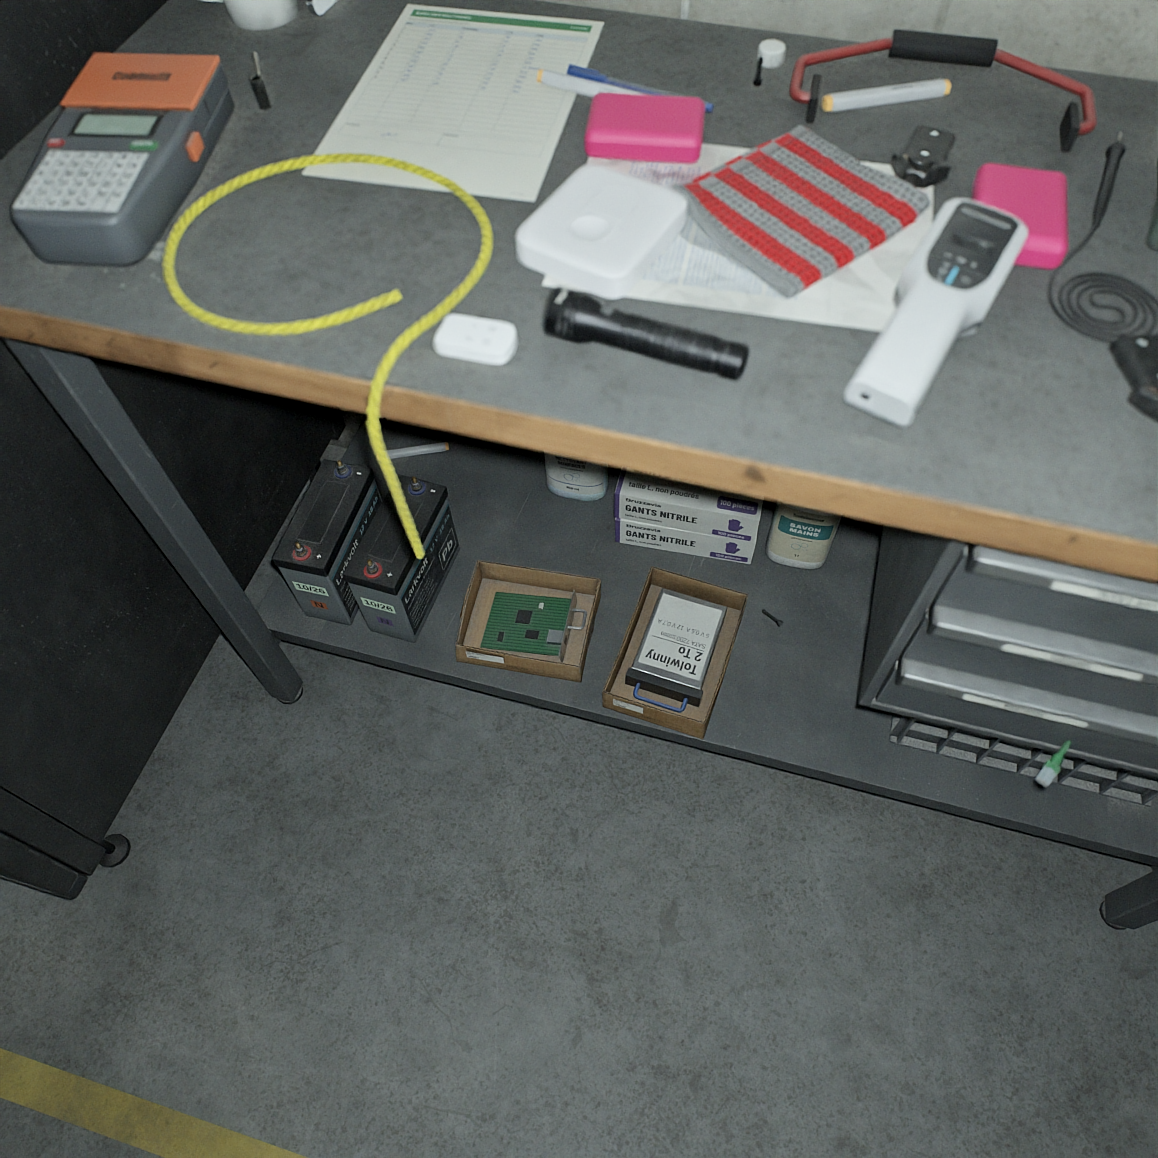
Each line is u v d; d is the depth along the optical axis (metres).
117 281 0.717
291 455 1.501
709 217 0.730
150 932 1.292
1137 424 0.624
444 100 0.845
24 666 1.030
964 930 1.279
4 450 0.935
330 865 1.339
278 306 0.699
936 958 1.260
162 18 0.936
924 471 0.605
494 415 0.649
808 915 1.292
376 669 1.511
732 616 1.345
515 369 0.660
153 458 0.996
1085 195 0.760
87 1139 1.158
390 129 0.822
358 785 1.404
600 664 1.310
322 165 0.794
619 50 0.891
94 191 0.704
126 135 0.746
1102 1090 1.172
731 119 0.826
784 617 1.348
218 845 1.357
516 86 0.856
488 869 1.333
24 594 1.006
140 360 0.714
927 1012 1.224
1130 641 0.735
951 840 1.347
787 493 0.631
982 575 0.717
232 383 0.706
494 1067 1.195
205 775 1.416
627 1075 1.188
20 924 1.300
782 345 0.670
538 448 0.666
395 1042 1.212
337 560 1.254
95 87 0.781
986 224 0.652
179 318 0.694
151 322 0.692
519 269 0.719
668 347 0.639
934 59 0.864
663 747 1.431
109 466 0.963
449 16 0.927
